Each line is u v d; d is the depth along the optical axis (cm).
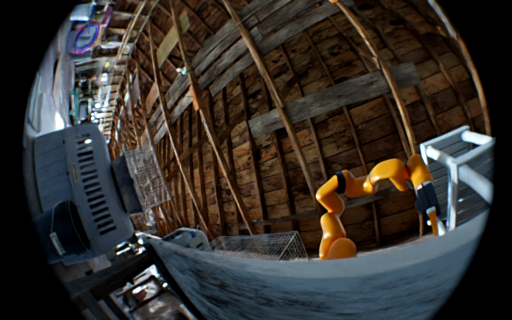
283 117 182.2
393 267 13.0
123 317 44.7
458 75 92.0
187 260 43.0
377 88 128.8
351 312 16.6
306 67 269.8
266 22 171.1
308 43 270.5
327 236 56.0
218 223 372.1
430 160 48.6
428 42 120.4
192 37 369.0
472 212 19.2
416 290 10.3
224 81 228.0
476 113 75.8
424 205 29.3
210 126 256.1
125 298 168.0
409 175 42.4
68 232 36.5
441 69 112.8
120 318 42.6
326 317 20.0
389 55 172.7
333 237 53.8
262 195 296.6
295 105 181.4
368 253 148.5
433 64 122.7
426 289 9.3
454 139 38.5
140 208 102.7
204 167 432.2
